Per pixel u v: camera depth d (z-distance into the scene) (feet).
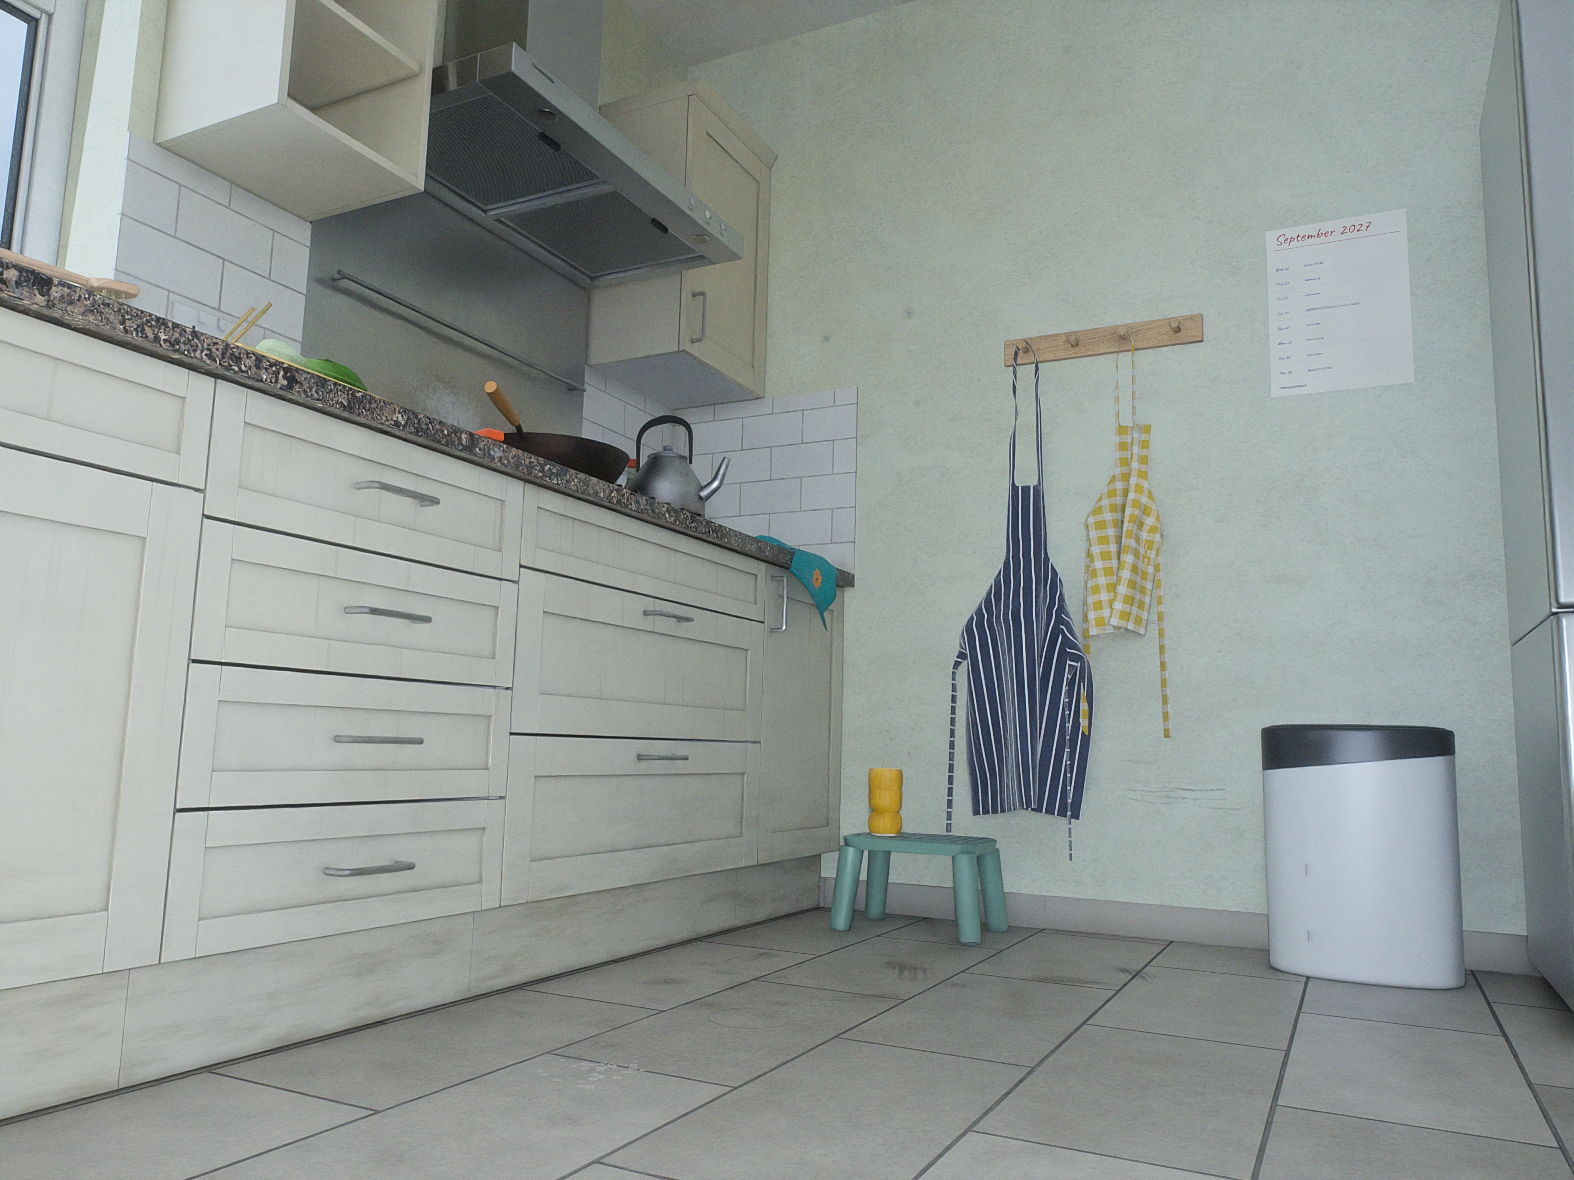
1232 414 9.078
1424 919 7.170
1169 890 8.826
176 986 4.652
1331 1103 4.688
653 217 8.911
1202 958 8.018
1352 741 7.428
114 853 4.262
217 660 4.674
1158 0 9.808
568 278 10.030
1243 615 8.844
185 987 4.687
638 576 7.436
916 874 9.768
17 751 3.987
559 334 9.894
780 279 11.193
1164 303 9.441
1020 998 6.542
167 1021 4.611
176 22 6.635
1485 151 8.109
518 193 8.577
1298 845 7.548
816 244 11.057
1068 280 9.846
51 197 6.586
